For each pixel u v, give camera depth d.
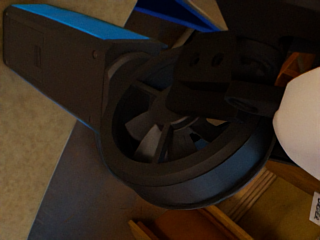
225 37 0.136
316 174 0.098
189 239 1.706
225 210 2.036
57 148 0.315
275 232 1.943
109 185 1.479
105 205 1.515
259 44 0.090
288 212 1.970
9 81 0.256
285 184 2.040
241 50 0.091
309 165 0.092
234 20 0.082
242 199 2.040
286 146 0.084
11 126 0.275
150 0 0.608
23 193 0.312
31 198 0.320
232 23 0.083
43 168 0.315
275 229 1.949
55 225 1.385
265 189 2.050
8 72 0.252
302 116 0.075
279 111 0.080
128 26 1.179
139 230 1.607
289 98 0.078
